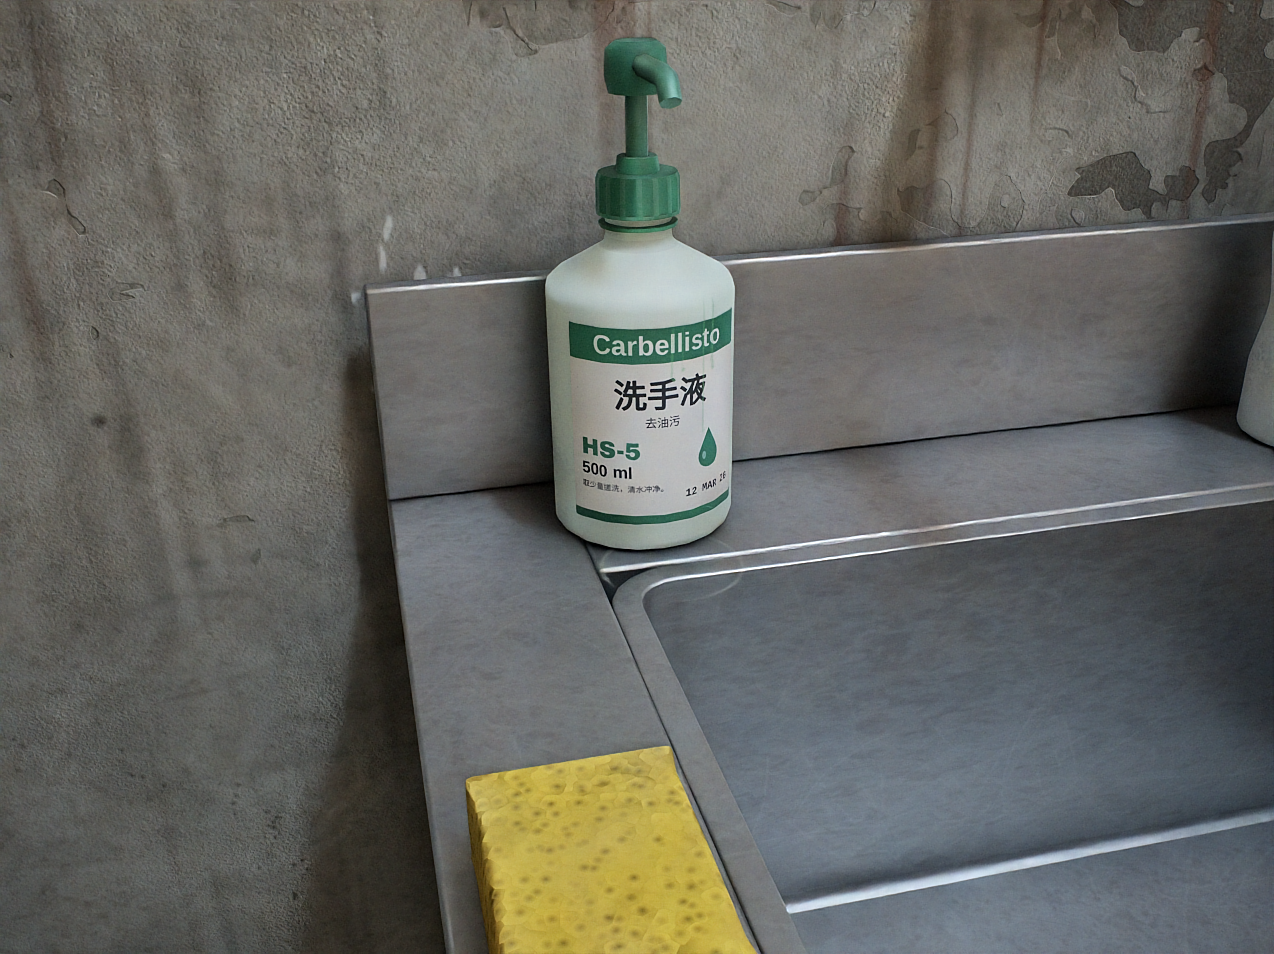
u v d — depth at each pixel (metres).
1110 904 0.596
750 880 0.352
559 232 0.569
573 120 0.550
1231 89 0.618
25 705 0.603
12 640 0.588
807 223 0.595
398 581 0.510
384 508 0.605
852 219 0.600
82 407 0.551
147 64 0.502
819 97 0.571
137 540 0.582
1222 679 0.605
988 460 0.606
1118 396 0.645
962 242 0.589
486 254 0.565
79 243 0.523
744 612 0.524
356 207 0.544
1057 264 0.605
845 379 0.604
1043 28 0.583
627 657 0.454
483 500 0.574
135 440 0.563
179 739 0.630
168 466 0.571
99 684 0.608
